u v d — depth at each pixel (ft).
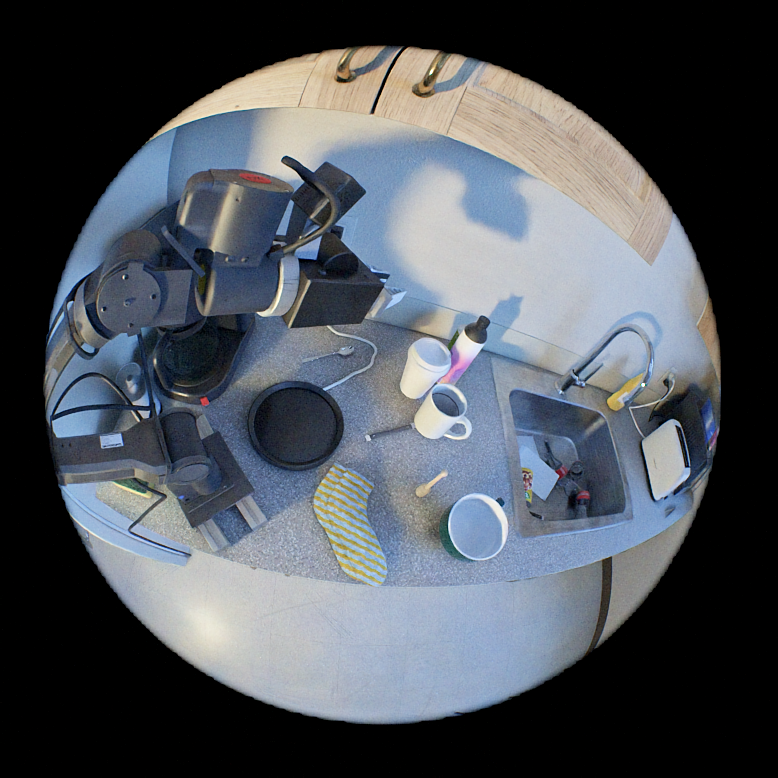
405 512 1.702
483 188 1.627
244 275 0.617
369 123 1.325
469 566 1.576
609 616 3.376
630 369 2.820
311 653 2.909
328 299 0.794
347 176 0.569
